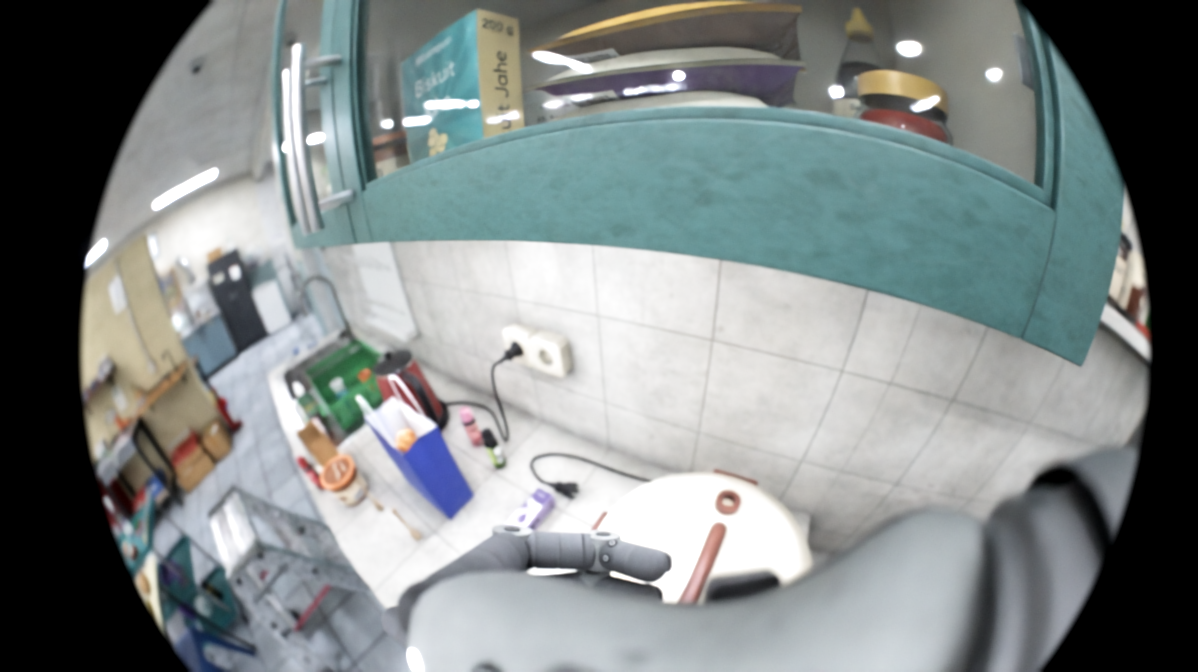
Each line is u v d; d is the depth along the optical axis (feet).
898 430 1.237
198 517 2.746
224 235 8.403
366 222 0.667
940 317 0.924
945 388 1.014
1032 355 0.655
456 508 1.929
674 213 0.321
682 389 1.818
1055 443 0.600
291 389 3.615
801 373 1.406
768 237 0.286
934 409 1.082
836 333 1.229
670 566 0.334
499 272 2.081
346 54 0.403
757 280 1.312
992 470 0.941
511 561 0.284
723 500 1.189
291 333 11.697
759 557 0.952
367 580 1.388
